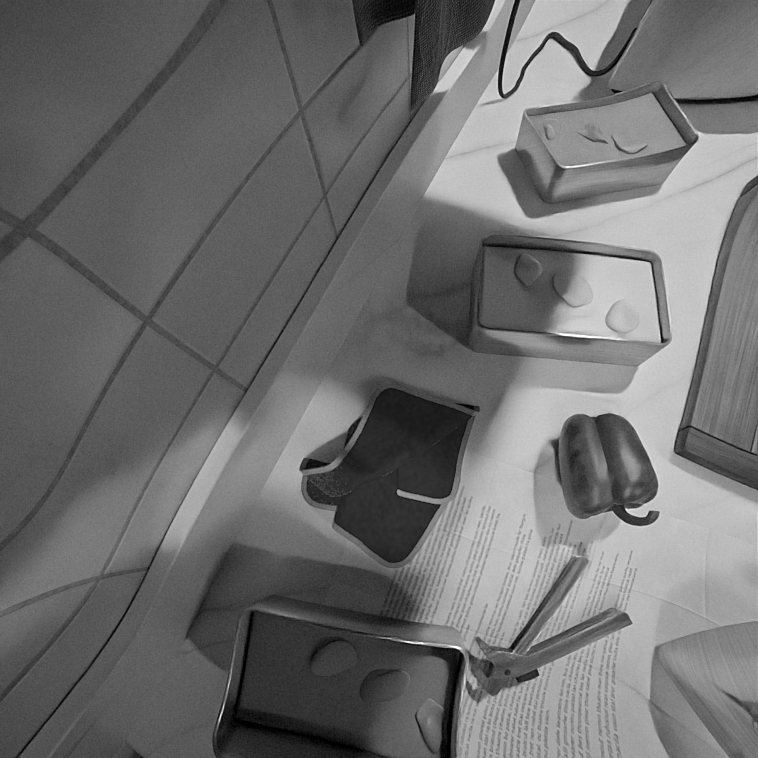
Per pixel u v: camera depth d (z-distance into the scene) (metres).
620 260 0.385
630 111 0.441
